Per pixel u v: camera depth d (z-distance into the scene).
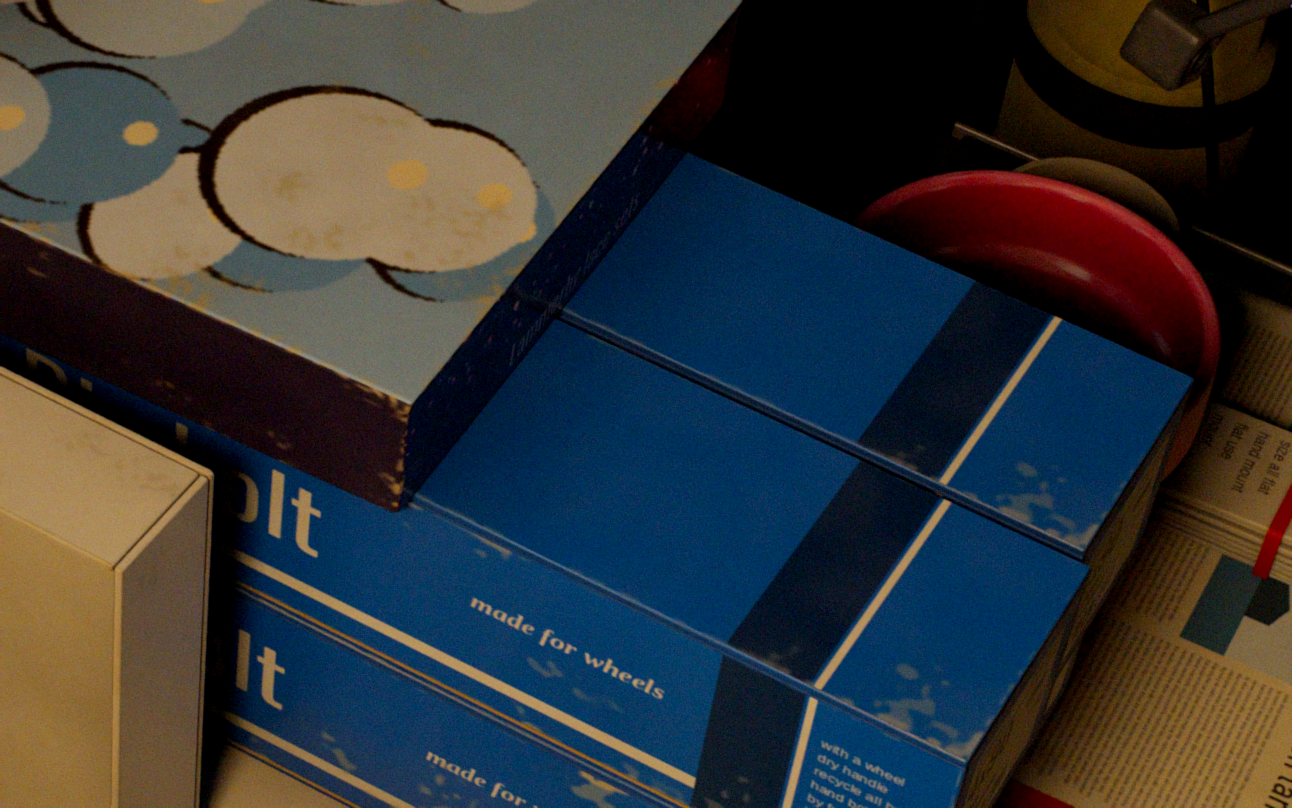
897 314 1.030
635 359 1.003
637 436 0.982
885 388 1.007
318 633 1.017
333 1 1.032
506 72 1.018
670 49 1.034
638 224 1.045
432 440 0.948
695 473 0.974
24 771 1.067
